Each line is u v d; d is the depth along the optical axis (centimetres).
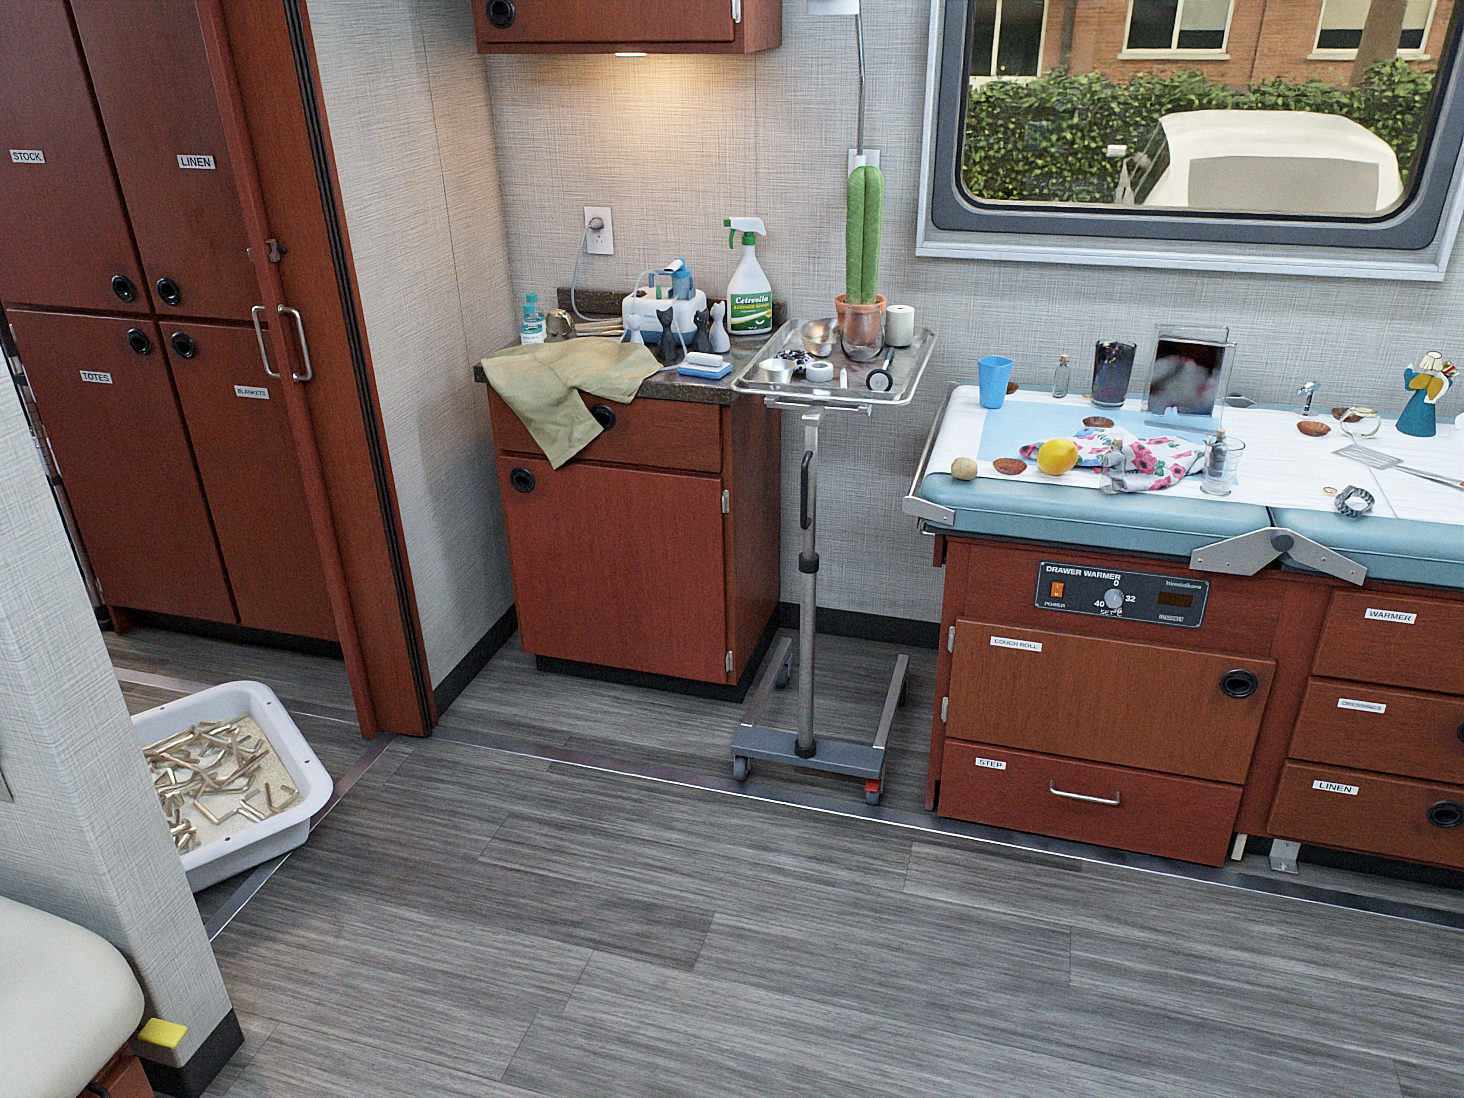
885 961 199.6
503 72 252.8
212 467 262.5
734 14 202.6
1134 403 230.8
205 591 283.5
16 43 223.5
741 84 238.7
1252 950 200.4
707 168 249.5
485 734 261.8
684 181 252.4
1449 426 216.4
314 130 195.0
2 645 134.8
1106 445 202.4
